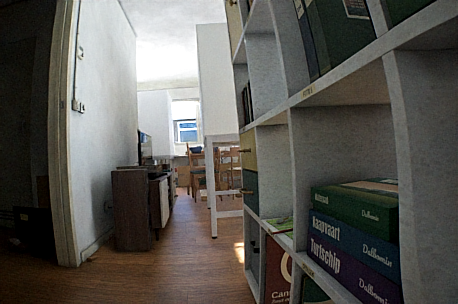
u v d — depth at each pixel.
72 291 1.161
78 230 1.637
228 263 1.520
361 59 0.282
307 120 0.579
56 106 1.602
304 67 0.592
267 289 0.844
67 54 1.648
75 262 1.505
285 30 0.605
